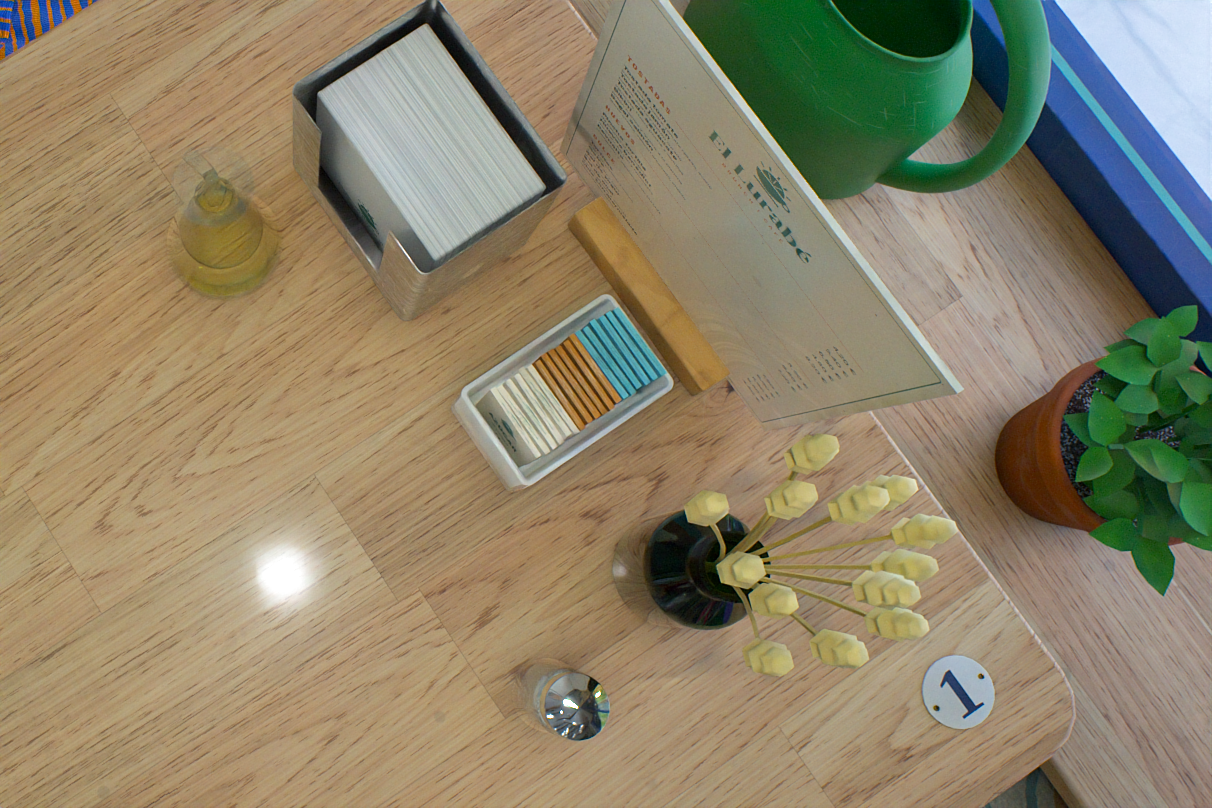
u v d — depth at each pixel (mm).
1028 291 1092
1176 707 1038
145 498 800
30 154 835
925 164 1027
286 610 789
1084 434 909
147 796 773
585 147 767
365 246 822
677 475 801
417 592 790
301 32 847
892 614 561
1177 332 911
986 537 1060
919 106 944
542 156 716
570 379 736
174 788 773
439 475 801
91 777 774
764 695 780
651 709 779
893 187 1051
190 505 799
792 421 731
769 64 979
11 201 830
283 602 790
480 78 730
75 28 848
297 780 774
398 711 779
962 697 778
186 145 835
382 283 795
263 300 819
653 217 729
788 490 519
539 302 818
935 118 955
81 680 783
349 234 797
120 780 774
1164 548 893
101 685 783
